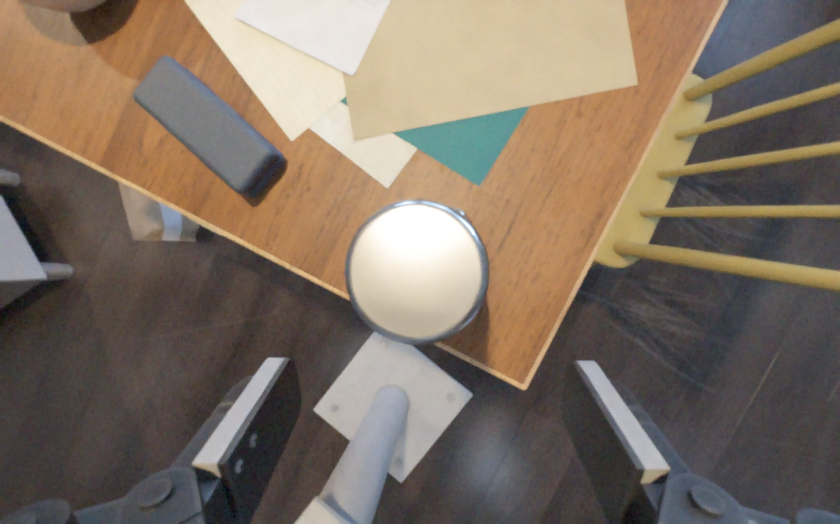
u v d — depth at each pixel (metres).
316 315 1.137
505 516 1.104
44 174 1.196
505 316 0.361
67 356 1.202
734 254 1.042
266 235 0.378
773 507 1.047
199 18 0.378
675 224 1.052
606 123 0.350
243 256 1.151
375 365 1.113
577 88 0.351
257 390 0.088
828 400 1.031
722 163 0.509
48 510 0.059
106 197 1.181
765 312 1.038
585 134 0.352
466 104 0.358
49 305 1.203
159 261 1.172
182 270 1.167
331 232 0.372
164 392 1.179
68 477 1.210
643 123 0.348
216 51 0.378
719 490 0.063
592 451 0.087
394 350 1.107
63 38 0.390
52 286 1.201
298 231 0.375
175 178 0.384
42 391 1.211
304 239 0.375
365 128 0.366
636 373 1.068
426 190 0.364
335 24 0.365
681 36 0.344
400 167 0.365
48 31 0.391
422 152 0.364
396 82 0.362
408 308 0.108
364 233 0.109
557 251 0.356
